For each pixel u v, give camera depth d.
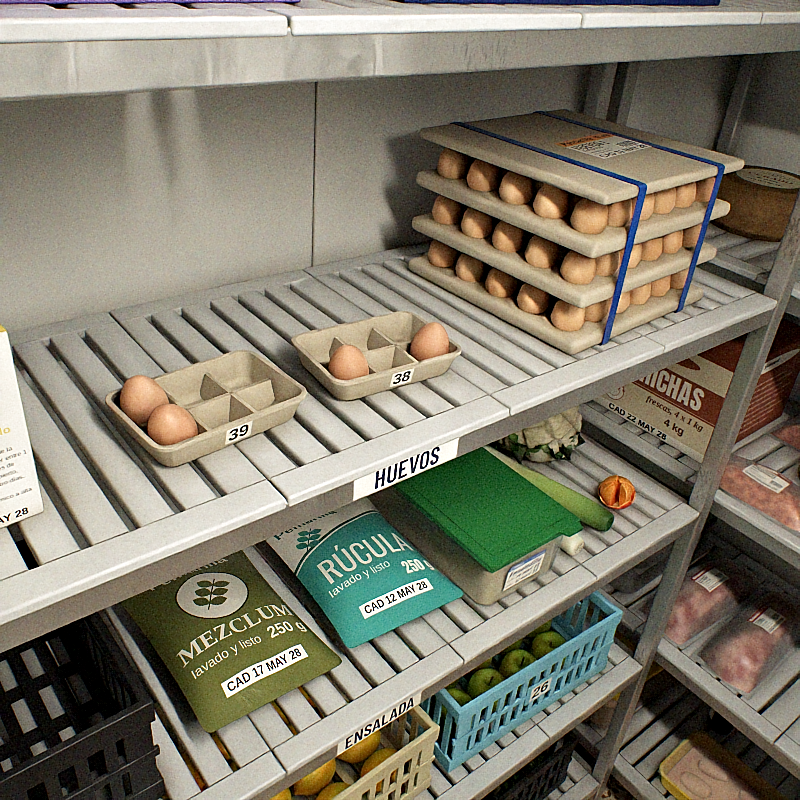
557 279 0.927
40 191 0.857
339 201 1.114
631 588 1.707
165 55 0.446
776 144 1.569
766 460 1.496
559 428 1.369
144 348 0.881
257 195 1.027
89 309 0.956
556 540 1.233
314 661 0.970
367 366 0.810
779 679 1.558
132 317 0.937
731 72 1.565
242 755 0.904
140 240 0.955
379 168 1.131
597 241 0.870
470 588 1.128
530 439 1.375
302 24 0.486
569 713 1.453
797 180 1.380
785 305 1.154
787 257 1.109
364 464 0.730
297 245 1.104
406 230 1.219
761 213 1.320
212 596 1.012
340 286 1.058
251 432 0.741
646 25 0.684
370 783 1.156
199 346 0.891
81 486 0.672
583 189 0.853
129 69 0.437
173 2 0.485
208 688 0.908
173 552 0.626
